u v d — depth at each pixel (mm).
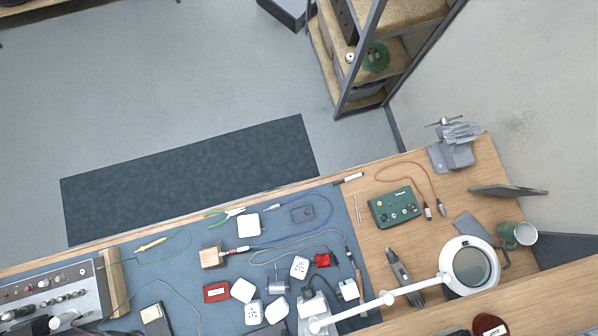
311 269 986
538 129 910
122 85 2085
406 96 1695
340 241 1003
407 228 1013
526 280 606
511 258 993
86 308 865
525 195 941
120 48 2140
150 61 2120
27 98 2068
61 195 1932
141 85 2085
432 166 1054
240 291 931
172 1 2214
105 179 1951
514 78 943
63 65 2116
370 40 1111
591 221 827
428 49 1355
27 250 1871
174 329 952
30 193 1940
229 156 1979
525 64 891
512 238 933
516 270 986
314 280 979
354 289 909
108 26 2175
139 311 962
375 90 1802
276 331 930
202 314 960
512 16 888
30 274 985
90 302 868
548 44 805
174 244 1002
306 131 2014
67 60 2123
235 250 952
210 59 2122
